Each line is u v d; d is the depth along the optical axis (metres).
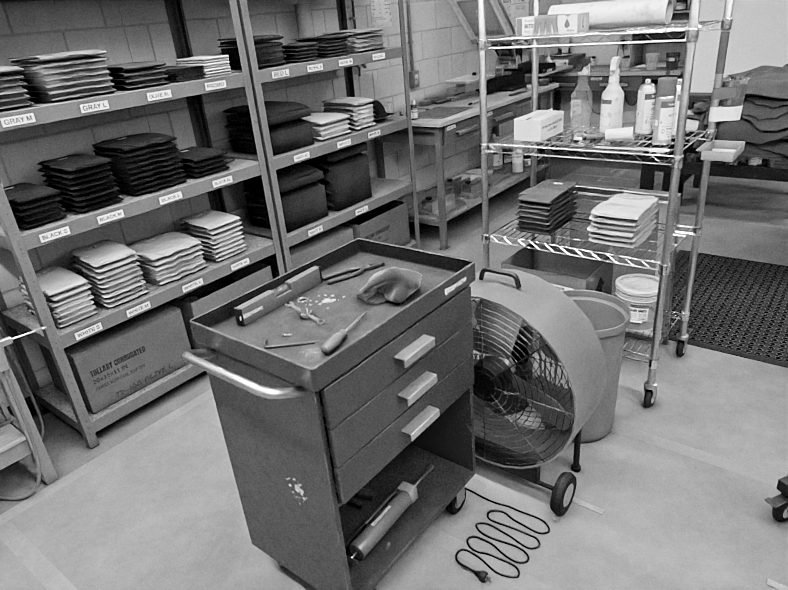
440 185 4.102
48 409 2.754
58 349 2.366
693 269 2.604
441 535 1.988
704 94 4.307
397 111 4.459
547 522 2.000
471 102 4.437
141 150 2.527
